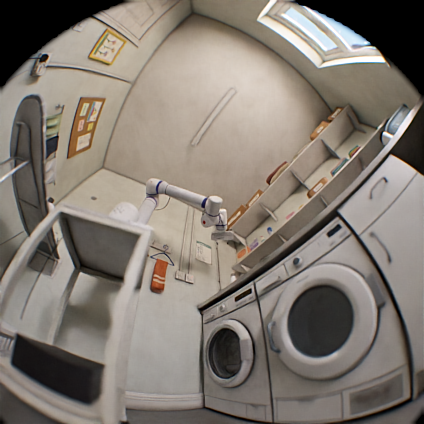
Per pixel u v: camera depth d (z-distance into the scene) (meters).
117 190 1.581
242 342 0.710
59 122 0.395
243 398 0.560
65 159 0.776
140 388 0.670
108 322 0.829
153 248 1.432
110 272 0.666
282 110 1.145
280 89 0.921
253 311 0.802
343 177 0.841
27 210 0.407
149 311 1.060
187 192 1.061
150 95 1.009
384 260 0.284
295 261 0.650
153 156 1.650
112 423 0.121
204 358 0.947
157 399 0.663
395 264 0.239
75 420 0.082
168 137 1.475
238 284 0.981
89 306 0.803
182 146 1.583
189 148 1.610
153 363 0.834
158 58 0.609
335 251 0.499
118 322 0.270
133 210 0.702
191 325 1.186
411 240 0.183
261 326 0.713
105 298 0.910
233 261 2.058
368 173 0.352
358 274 0.369
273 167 1.782
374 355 0.209
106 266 0.627
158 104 1.121
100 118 0.867
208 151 1.650
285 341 0.522
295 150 1.543
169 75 0.832
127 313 0.293
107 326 0.809
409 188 0.172
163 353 0.919
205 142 1.556
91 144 1.027
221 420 0.505
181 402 0.719
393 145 0.187
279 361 0.530
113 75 0.481
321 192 0.987
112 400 0.158
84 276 0.887
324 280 0.479
